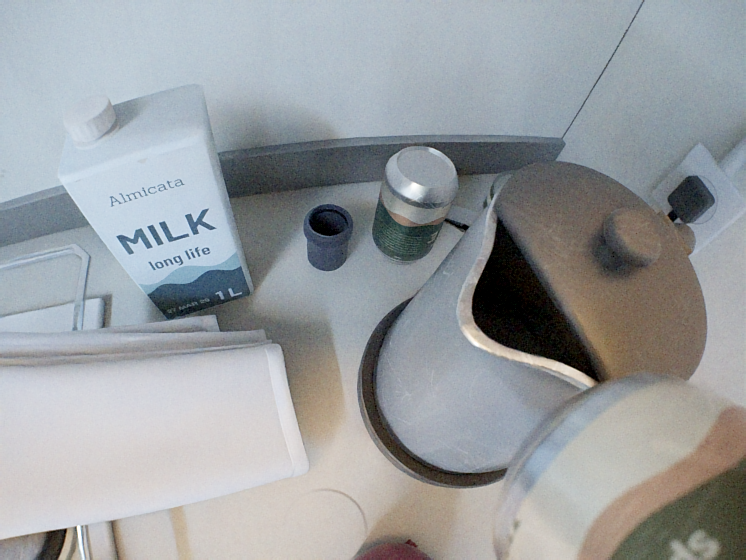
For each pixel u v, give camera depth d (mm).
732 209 247
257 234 370
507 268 271
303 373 308
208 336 257
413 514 263
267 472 215
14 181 261
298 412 291
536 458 64
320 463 273
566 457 58
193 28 225
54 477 141
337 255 342
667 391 57
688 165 284
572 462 56
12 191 269
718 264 278
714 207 265
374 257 378
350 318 341
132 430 183
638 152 348
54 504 133
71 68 205
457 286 155
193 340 248
